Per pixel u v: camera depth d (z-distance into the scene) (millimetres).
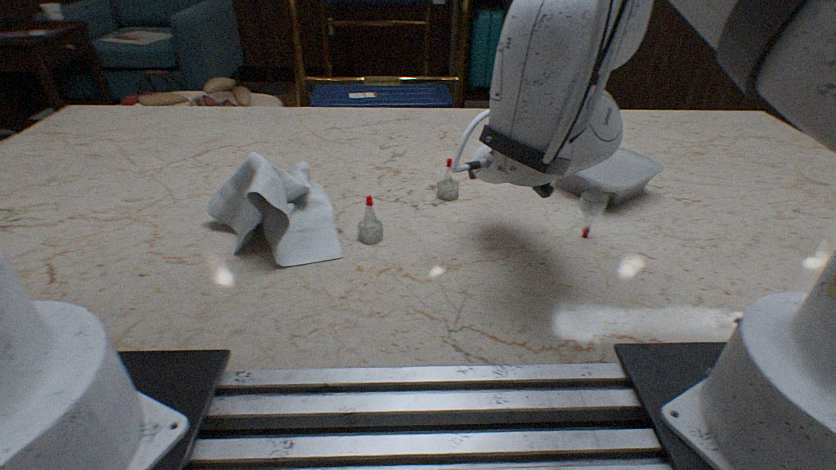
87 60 2487
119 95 2733
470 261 525
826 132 144
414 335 430
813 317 246
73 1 2995
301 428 331
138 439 279
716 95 1421
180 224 573
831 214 629
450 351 415
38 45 2091
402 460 293
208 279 489
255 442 296
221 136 802
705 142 829
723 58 166
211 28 2794
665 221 605
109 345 262
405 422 323
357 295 473
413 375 342
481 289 485
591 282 499
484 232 574
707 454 285
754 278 511
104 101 2611
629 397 331
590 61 263
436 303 466
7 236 544
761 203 650
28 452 209
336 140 799
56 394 228
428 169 715
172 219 582
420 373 344
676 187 684
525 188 671
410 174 699
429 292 479
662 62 1353
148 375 330
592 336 434
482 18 3028
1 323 209
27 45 2057
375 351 413
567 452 296
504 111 385
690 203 645
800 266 531
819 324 241
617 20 325
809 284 504
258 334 426
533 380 342
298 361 401
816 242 572
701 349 362
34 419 217
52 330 255
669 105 1428
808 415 229
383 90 1846
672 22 1293
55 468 222
